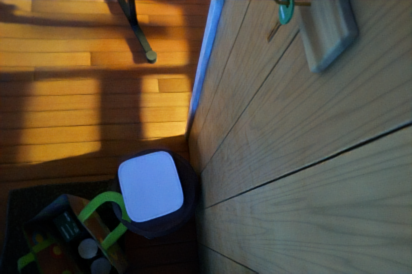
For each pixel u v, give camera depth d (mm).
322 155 231
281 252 325
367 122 178
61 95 1313
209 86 709
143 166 830
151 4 1555
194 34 1538
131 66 1417
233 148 510
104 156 1258
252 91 391
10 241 1092
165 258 1169
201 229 1036
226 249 623
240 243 502
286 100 289
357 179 190
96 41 1429
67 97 1314
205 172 860
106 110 1325
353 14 184
